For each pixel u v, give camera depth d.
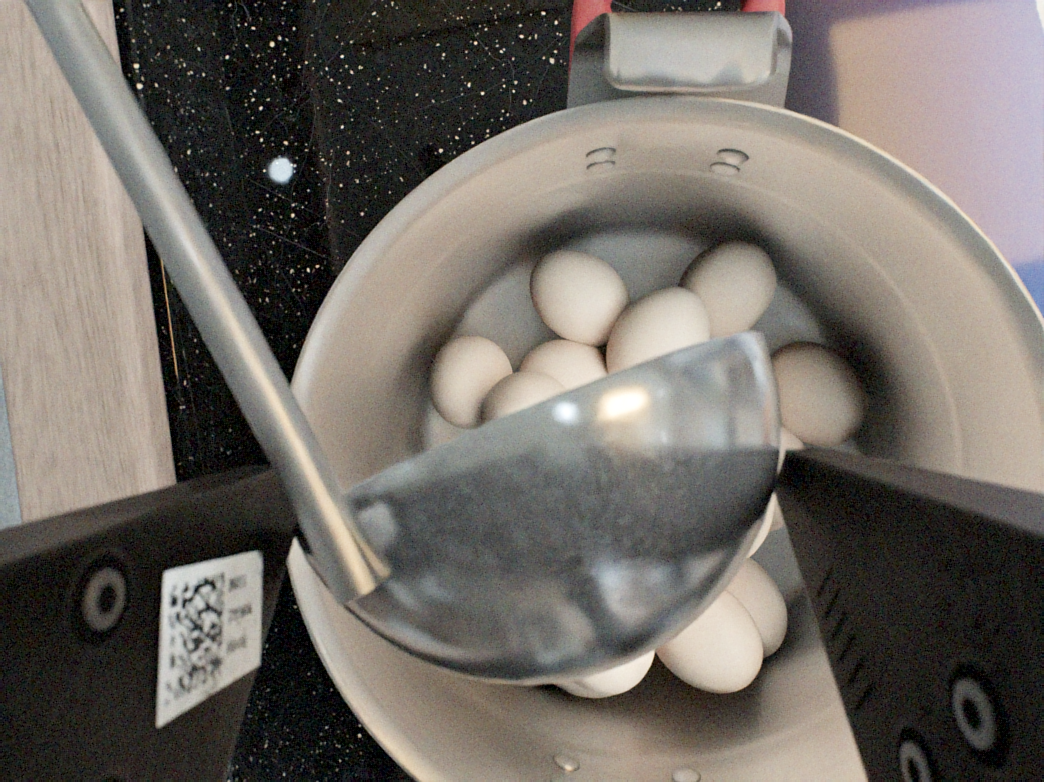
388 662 0.260
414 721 0.246
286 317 0.397
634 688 0.341
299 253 0.395
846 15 0.357
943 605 0.065
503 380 0.313
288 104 0.393
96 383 0.273
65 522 0.071
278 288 0.397
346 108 0.390
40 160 0.273
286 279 0.396
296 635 0.397
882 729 0.079
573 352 0.338
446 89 0.383
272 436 0.088
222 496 0.090
